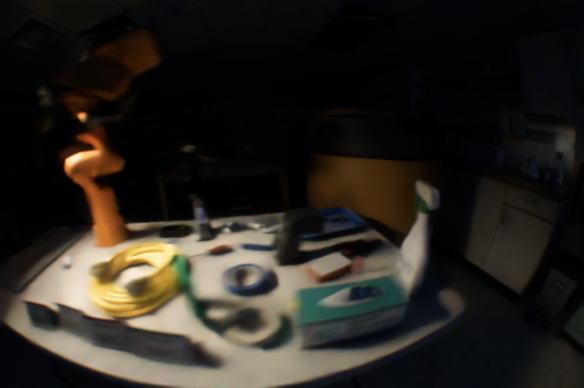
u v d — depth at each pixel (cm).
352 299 32.3
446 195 158.5
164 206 202.2
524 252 78.0
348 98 441.9
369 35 180.9
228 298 43.7
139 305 34.8
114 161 59.8
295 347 31.1
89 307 30.5
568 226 59.9
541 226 66.1
